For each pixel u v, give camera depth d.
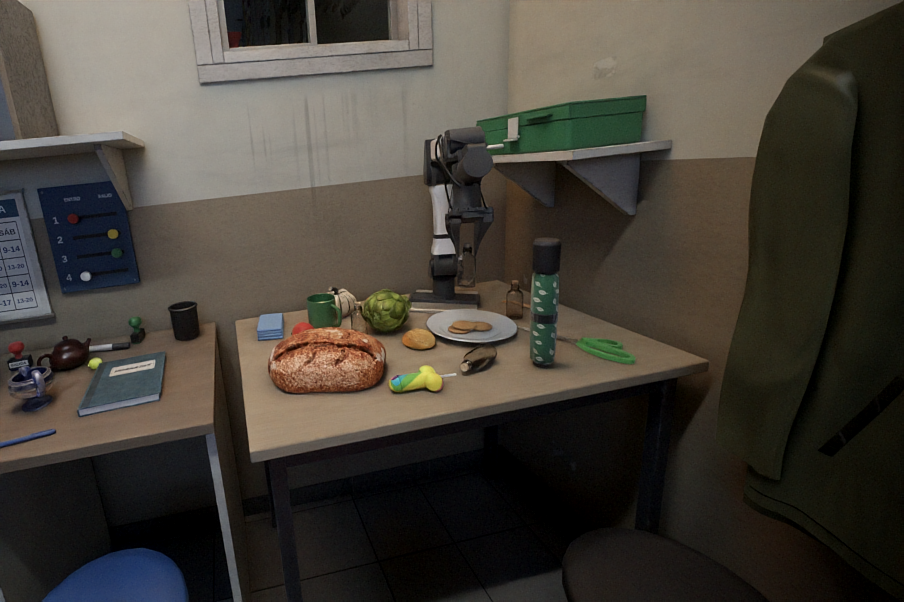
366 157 1.273
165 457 1.379
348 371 0.811
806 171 0.544
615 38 0.942
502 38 1.262
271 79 1.180
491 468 1.516
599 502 1.168
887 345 0.500
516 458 1.516
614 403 1.076
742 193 0.752
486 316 1.088
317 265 1.322
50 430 0.788
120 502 1.388
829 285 0.531
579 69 1.043
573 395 0.767
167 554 1.359
